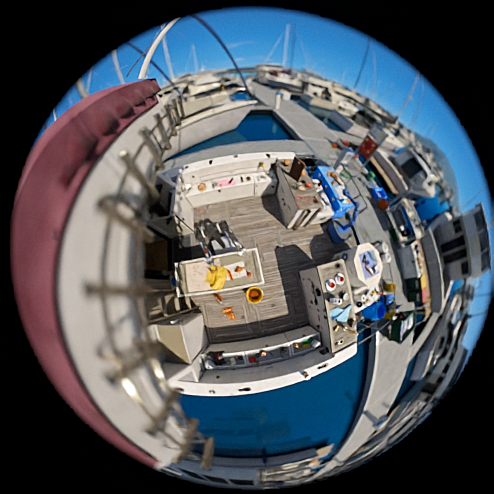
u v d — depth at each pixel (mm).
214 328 2134
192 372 1202
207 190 2385
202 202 2707
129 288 292
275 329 2135
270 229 2666
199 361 1487
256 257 1784
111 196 300
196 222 2717
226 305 2260
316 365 1223
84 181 182
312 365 1243
